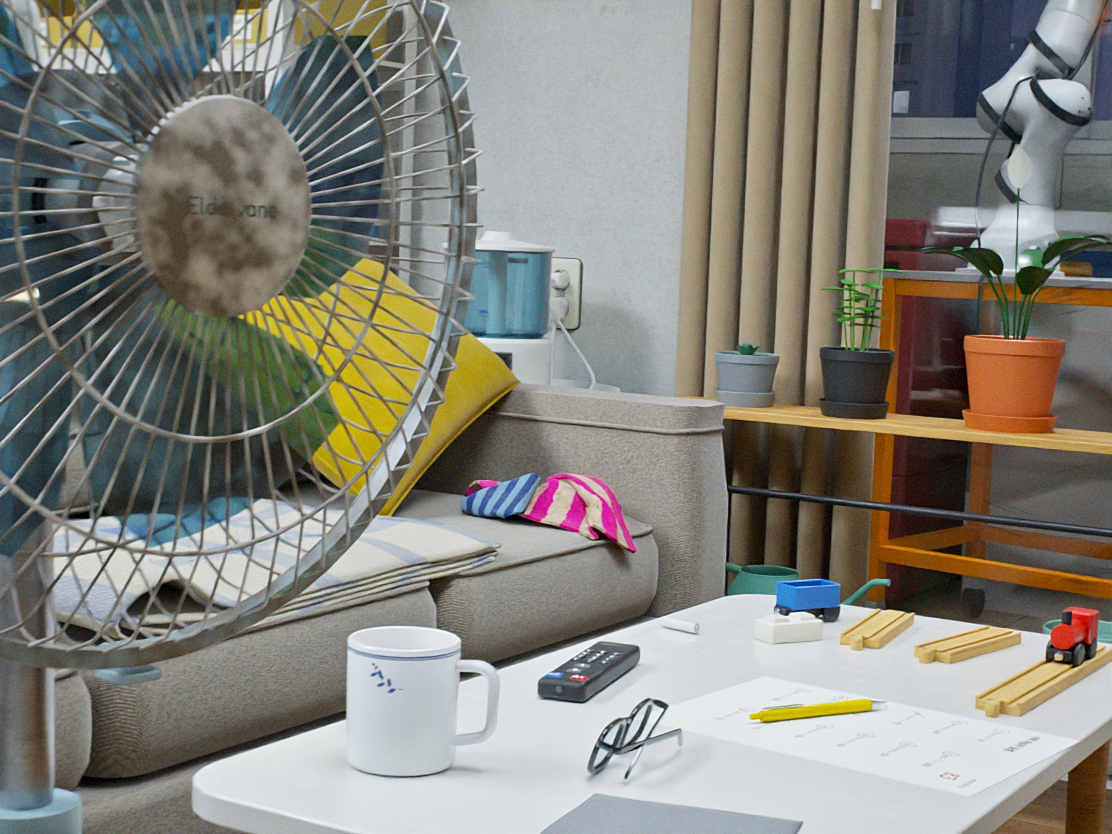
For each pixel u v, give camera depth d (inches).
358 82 32.72
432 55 37.32
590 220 125.82
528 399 101.93
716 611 76.66
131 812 63.54
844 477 113.47
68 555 33.84
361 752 51.55
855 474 113.42
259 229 30.99
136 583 63.55
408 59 130.75
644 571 94.99
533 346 116.78
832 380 105.79
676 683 63.75
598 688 61.62
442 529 84.29
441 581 81.12
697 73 116.97
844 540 113.78
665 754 54.79
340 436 89.84
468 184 37.78
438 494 100.54
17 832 34.50
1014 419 100.44
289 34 31.39
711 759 54.46
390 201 33.58
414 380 94.14
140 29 29.12
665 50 122.01
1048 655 67.43
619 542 91.77
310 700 71.87
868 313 105.72
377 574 75.89
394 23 133.43
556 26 126.30
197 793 49.87
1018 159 101.03
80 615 63.03
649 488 97.97
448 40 36.96
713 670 65.94
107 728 63.46
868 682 65.06
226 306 30.70
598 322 125.98
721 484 99.75
